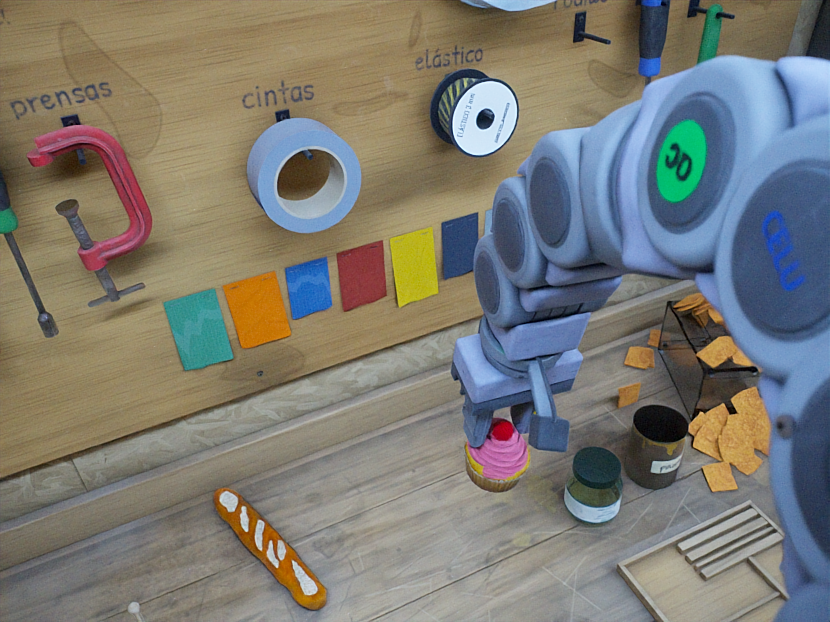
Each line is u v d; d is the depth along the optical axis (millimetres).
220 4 728
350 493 1071
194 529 1035
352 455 1128
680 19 982
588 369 1256
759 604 898
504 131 853
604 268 416
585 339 1271
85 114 730
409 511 1040
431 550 989
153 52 726
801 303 211
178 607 942
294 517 1043
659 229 290
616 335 1303
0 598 967
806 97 234
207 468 1056
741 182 243
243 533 997
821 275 204
